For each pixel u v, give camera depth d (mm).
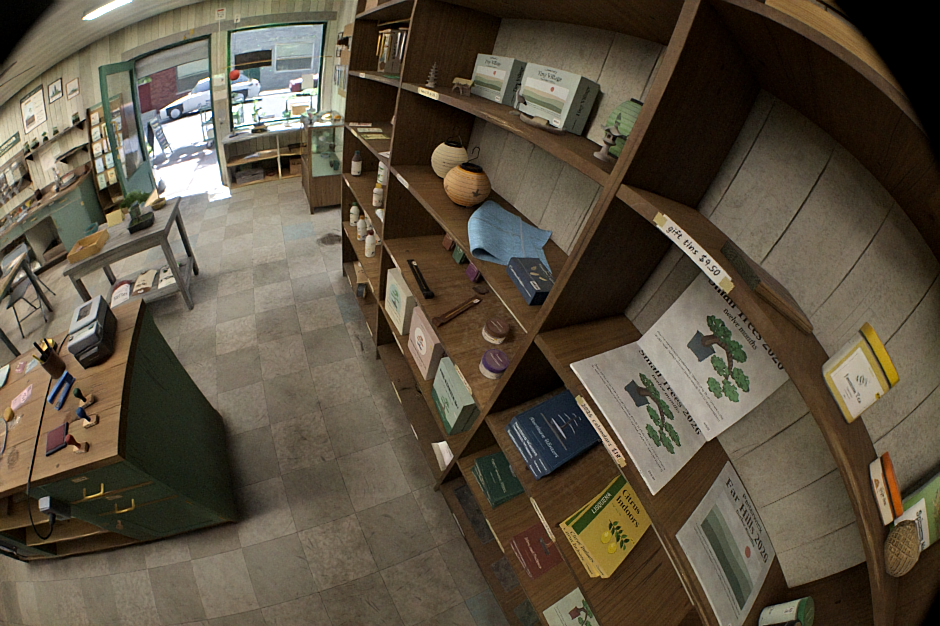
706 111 252
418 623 1161
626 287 608
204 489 992
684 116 257
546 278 646
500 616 1231
